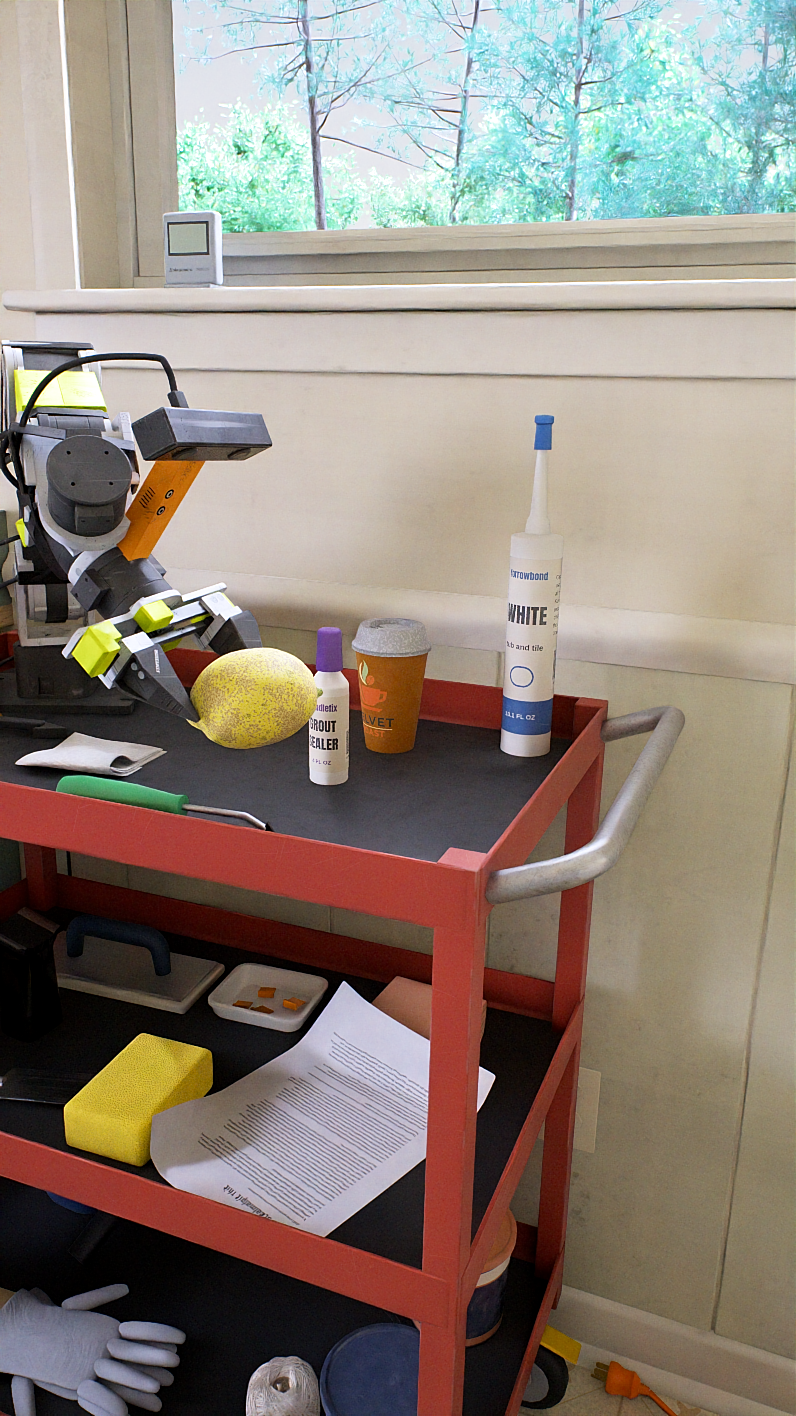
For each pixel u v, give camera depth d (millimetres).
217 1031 1162
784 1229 1226
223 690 751
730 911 1153
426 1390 827
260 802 916
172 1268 1269
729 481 1045
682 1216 1272
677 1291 1301
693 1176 1253
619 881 1192
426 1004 1137
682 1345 1307
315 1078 1086
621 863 1186
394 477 1173
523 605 1005
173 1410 1096
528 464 1114
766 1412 1279
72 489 729
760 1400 1286
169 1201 878
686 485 1061
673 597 1094
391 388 1148
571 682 1153
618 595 1114
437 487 1158
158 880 1441
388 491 1180
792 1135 1193
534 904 1239
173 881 1432
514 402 1103
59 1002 1160
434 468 1153
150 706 1180
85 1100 980
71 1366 1102
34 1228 1325
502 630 1151
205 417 734
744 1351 1279
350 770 997
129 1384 1088
